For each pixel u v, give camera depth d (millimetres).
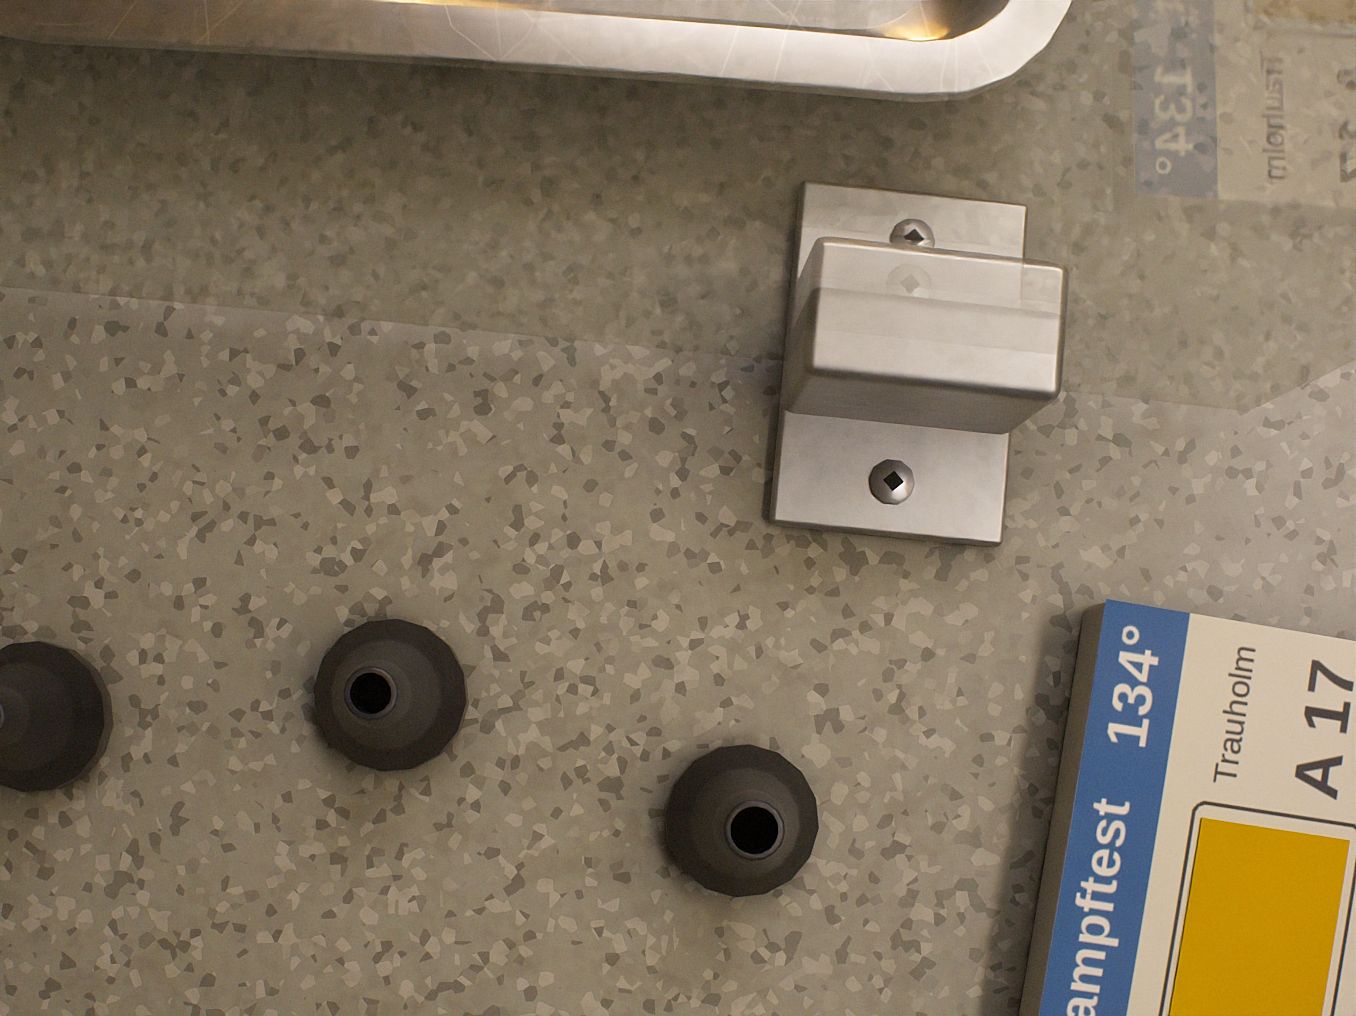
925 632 365
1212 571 368
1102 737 347
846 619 365
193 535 362
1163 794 347
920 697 364
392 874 358
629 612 363
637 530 365
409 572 363
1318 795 348
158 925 356
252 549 362
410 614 362
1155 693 348
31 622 359
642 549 365
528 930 358
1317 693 349
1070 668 365
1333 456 371
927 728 364
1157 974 344
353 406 365
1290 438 370
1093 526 368
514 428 365
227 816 358
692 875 353
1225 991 344
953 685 364
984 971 360
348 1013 356
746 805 326
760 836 361
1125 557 368
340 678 342
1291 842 346
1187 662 349
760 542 365
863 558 366
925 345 324
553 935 358
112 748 358
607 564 364
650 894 360
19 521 361
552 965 358
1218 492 369
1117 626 349
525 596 363
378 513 363
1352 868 347
